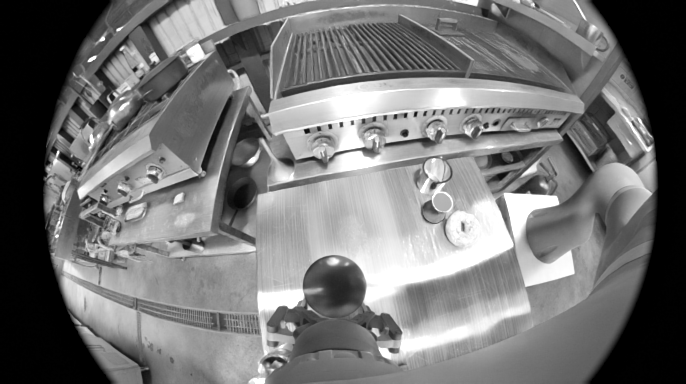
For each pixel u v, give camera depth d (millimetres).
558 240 379
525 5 358
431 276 362
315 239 424
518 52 551
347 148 508
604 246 126
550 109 365
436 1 634
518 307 290
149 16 400
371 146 463
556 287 752
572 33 231
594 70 258
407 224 423
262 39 912
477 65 429
